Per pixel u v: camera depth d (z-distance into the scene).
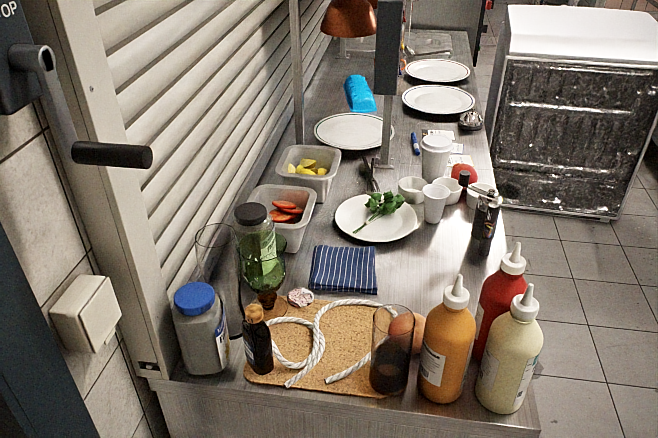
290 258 1.229
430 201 1.293
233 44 1.197
